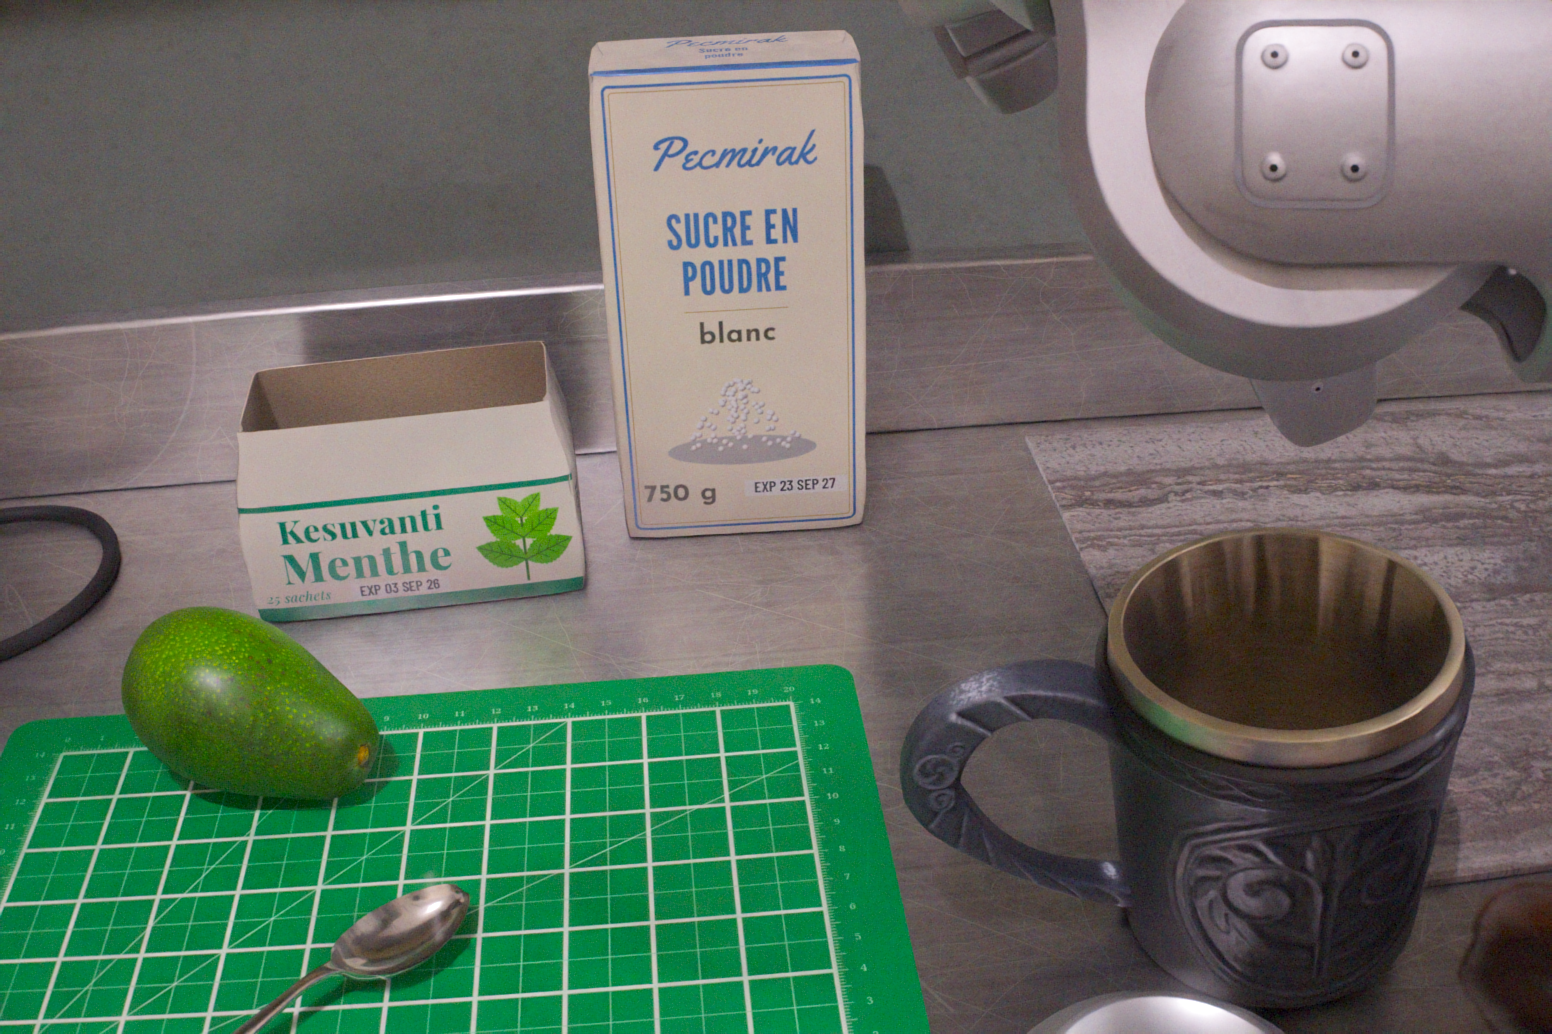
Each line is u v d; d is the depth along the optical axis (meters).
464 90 0.673
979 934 0.485
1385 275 0.185
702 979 0.470
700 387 0.646
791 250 0.619
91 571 0.675
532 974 0.473
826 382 0.648
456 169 0.690
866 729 0.570
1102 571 0.643
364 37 0.658
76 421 0.712
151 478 0.730
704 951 0.479
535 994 0.467
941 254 0.719
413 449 0.609
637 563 0.666
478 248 0.708
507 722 0.575
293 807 0.539
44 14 0.639
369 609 0.639
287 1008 0.463
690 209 0.609
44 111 0.659
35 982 0.472
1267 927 0.431
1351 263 0.183
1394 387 0.761
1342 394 0.300
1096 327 0.733
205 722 0.510
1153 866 0.445
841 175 0.606
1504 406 0.750
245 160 0.679
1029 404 0.749
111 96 0.659
